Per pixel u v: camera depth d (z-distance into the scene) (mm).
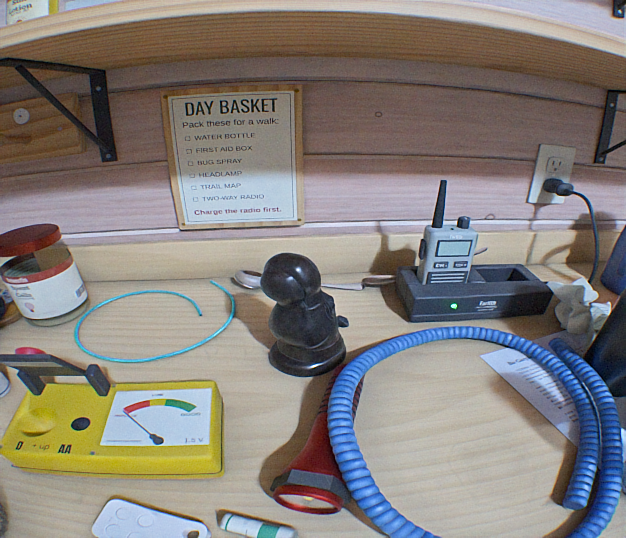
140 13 178
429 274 435
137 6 175
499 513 196
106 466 204
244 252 523
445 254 421
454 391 324
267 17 204
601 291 500
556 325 421
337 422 238
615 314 287
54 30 173
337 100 435
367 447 265
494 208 544
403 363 366
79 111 393
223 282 531
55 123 384
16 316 405
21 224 473
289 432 280
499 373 344
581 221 579
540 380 329
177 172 454
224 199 483
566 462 232
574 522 177
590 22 381
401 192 516
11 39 169
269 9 189
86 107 398
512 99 449
